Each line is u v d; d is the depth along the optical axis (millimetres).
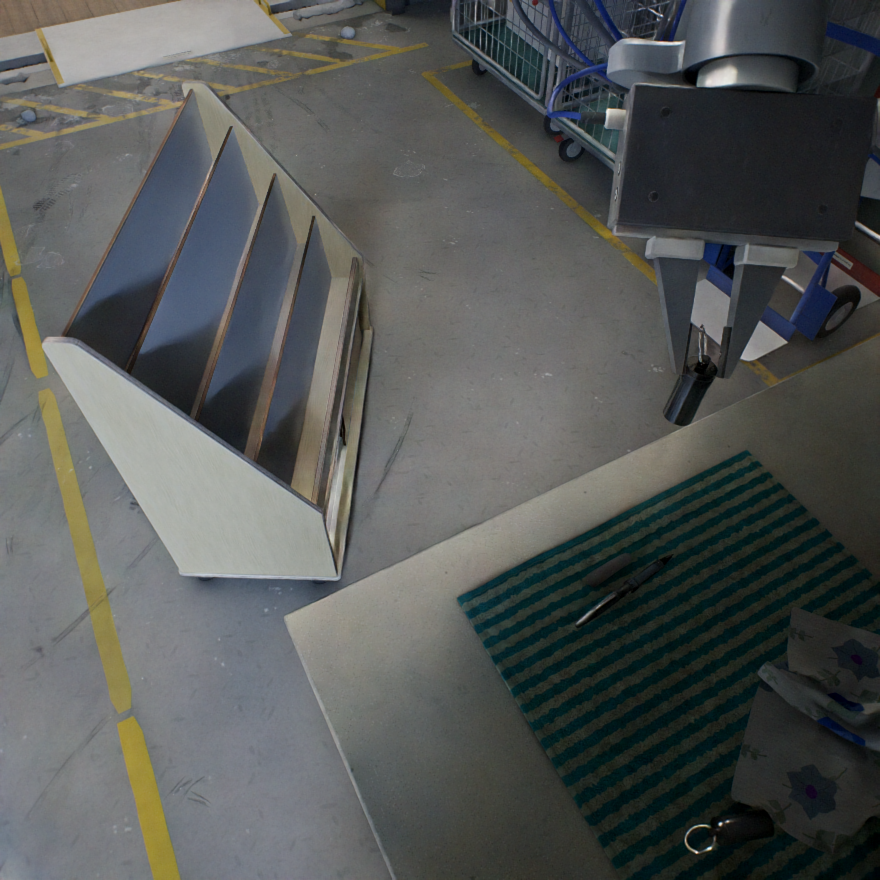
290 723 1595
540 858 564
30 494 1985
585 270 2577
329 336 1971
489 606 694
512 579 712
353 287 1996
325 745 1565
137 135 3188
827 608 690
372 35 3817
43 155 3089
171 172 1579
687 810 581
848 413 849
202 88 1693
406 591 709
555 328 2388
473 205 2834
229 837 1455
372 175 2973
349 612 695
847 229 404
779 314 2321
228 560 1702
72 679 1660
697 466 802
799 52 379
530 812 585
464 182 2936
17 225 2772
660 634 675
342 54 3678
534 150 3086
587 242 2679
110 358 1321
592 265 2594
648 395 2198
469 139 3147
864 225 2678
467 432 2112
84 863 1428
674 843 566
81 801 1499
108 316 1310
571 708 633
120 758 1551
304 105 3347
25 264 2621
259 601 1779
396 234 2719
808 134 398
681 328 435
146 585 1809
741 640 670
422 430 2118
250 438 1593
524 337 2362
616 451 2064
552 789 595
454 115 3279
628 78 442
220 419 1445
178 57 3649
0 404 2194
